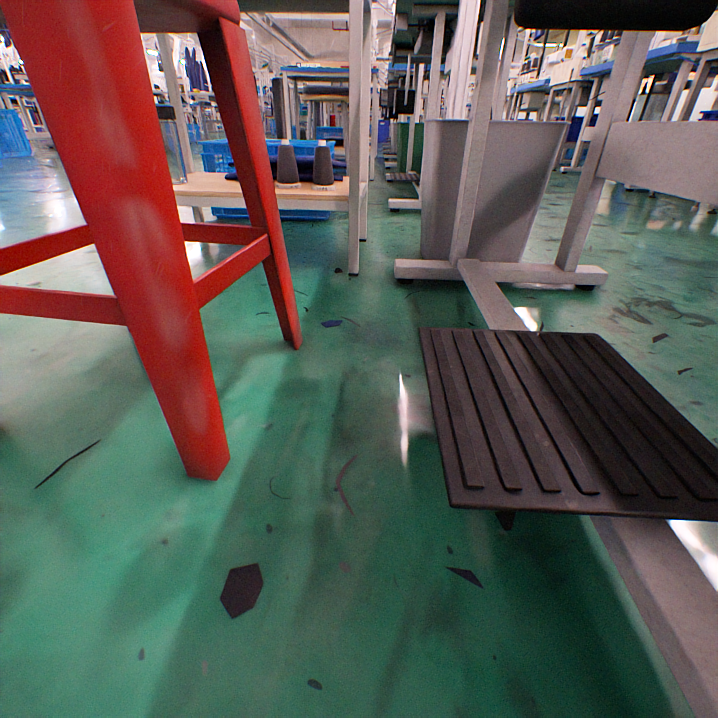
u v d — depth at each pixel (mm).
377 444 484
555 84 3570
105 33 264
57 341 690
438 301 881
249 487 423
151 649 292
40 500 404
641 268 1120
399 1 1354
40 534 371
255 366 633
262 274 1014
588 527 389
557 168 3841
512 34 1407
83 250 1166
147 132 306
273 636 301
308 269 1055
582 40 4689
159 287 328
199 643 296
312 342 705
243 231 591
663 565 279
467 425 364
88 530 376
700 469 323
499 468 316
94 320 363
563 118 3591
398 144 2716
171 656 289
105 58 265
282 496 414
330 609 319
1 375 597
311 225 1507
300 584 336
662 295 940
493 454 330
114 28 271
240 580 335
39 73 266
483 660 290
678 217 1790
